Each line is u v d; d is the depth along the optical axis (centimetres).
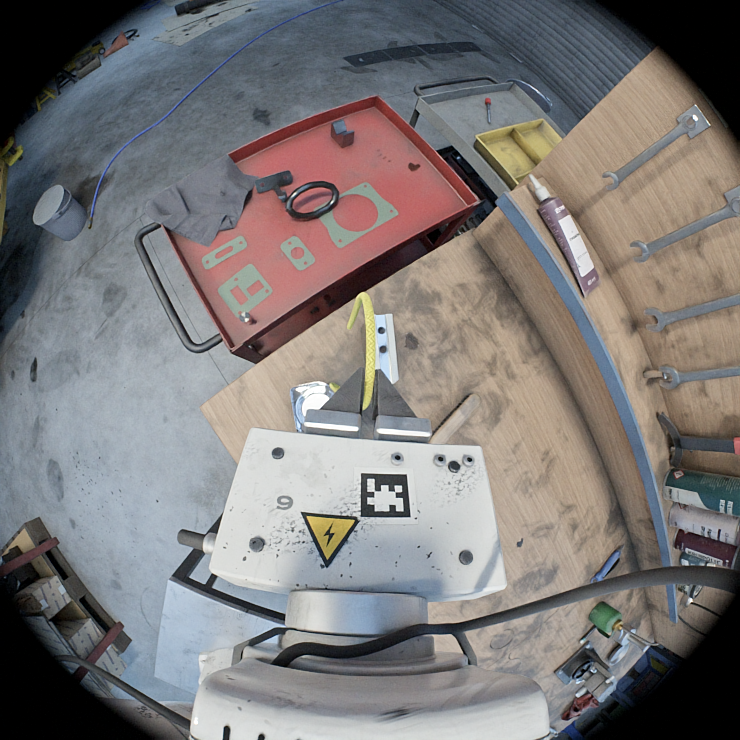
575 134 28.6
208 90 144.3
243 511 11.3
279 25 158.1
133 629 109.3
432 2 193.5
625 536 64.6
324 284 65.4
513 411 60.7
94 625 91.6
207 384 133.3
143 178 133.9
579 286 37.0
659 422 38.5
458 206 72.6
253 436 14.2
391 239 68.8
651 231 28.0
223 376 134.9
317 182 60.1
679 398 35.8
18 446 107.1
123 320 127.8
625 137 23.0
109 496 118.3
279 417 53.5
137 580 115.4
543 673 57.3
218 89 145.5
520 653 56.7
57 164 121.5
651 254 27.0
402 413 17.0
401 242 64.2
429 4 191.8
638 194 26.6
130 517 119.5
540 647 57.7
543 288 54.1
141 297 130.4
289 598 9.6
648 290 33.4
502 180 73.7
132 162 133.0
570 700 58.2
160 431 127.3
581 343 52.8
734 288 20.1
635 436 36.7
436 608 54.6
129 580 114.3
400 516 11.9
